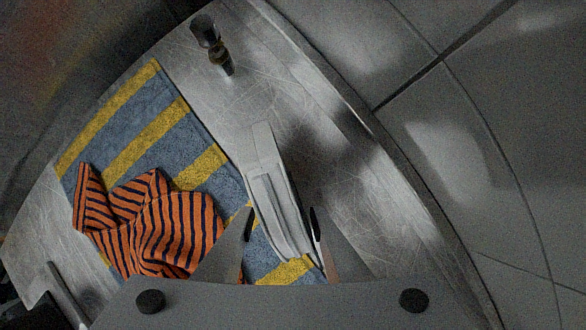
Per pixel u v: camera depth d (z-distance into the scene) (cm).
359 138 20.2
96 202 21.6
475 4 5.4
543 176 6.8
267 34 20.5
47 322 18.8
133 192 22.3
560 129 5.1
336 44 15.1
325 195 23.5
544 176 6.7
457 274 19.0
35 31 12.5
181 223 21.8
